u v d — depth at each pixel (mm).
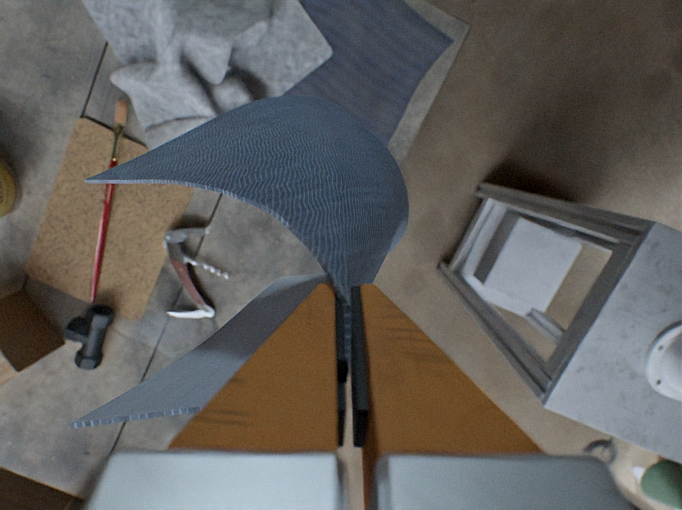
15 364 506
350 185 156
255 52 507
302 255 566
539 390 704
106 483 51
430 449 61
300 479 53
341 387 78
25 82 519
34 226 557
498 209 1256
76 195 543
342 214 130
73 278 567
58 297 578
